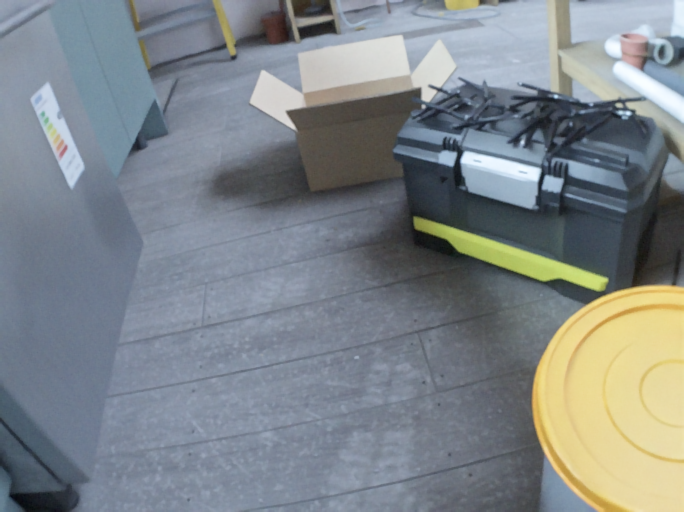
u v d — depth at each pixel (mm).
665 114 888
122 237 1028
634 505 348
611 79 1043
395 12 2728
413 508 688
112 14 1512
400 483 723
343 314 1021
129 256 1044
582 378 465
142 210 1513
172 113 2128
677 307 494
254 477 775
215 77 2395
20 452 621
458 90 989
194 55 2815
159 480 795
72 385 706
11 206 648
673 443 382
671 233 997
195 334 1056
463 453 740
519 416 767
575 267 880
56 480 668
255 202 1412
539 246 928
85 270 838
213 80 2364
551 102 947
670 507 337
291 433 829
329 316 1024
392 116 1267
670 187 1086
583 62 1139
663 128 887
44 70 800
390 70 1460
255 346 999
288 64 2312
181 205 1484
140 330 1097
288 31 2807
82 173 898
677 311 494
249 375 944
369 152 1326
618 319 507
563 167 781
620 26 2064
